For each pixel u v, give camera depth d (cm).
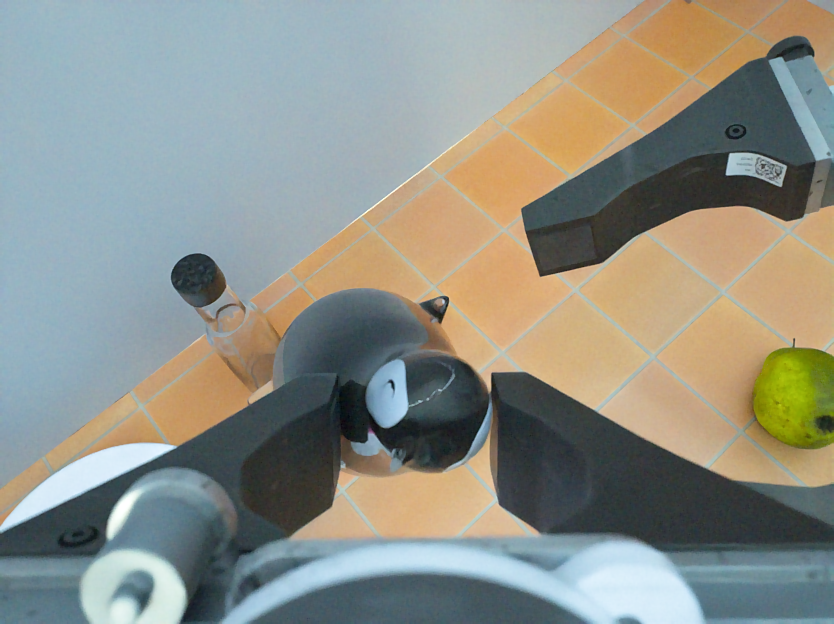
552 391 16.0
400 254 64.1
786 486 15.0
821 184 19.6
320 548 7.8
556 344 58.2
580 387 56.3
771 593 9.3
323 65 50.8
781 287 58.3
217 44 43.8
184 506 9.1
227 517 9.4
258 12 44.3
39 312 48.4
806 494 14.8
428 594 6.4
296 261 64.4
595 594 7.4
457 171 67.8
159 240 51.4
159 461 12.6
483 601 6.4
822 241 59.9
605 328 58.4
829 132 19.3
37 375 52.2
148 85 42.5
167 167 47.5
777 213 20.8
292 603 6.7
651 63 71.3
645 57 71.8
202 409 59.2
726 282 59.1
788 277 58.7
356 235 65.6
